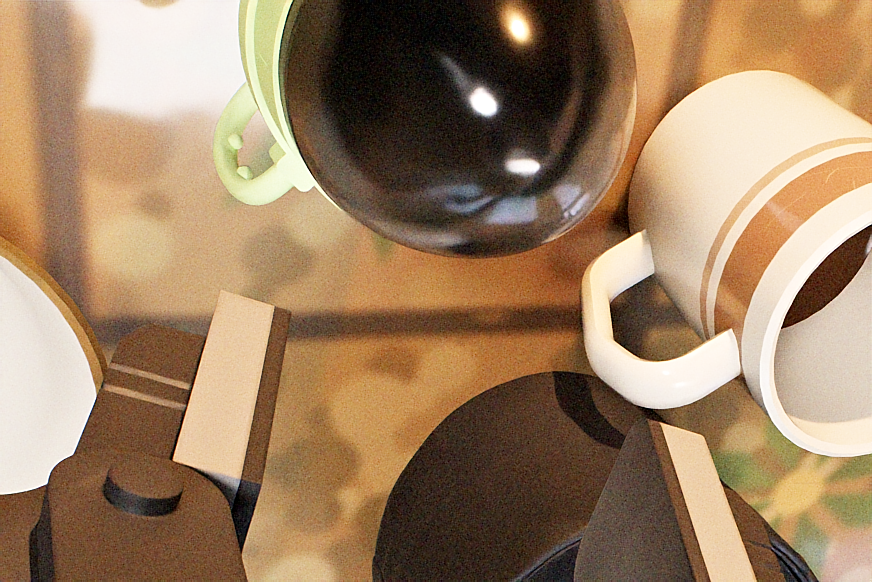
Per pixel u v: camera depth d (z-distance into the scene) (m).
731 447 0.516
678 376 0.371
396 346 0.430
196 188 0.374
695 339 0.478
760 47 0.420
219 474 0.106
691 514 0.133
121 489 0.095
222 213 0.381
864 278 0.444
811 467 0.541
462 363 0.444
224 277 0.392
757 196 0.374
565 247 0.434
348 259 0.405
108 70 0.347
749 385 0.382
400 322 0.425
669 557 0.130
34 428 0.366
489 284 0.430
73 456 0.099
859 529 0.576
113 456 0.101
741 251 0.372
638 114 0.416
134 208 0.370
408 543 0.400
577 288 0.445
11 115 0.343
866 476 0.558
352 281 0.410
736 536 0.133
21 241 0.363
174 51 0.350
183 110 0.360
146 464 0.099
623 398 0.419
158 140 0.362
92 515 0.094
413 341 0.431
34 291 0.330
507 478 0.379
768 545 0.144
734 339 0.377
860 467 0.553
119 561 0.091
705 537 0.130
